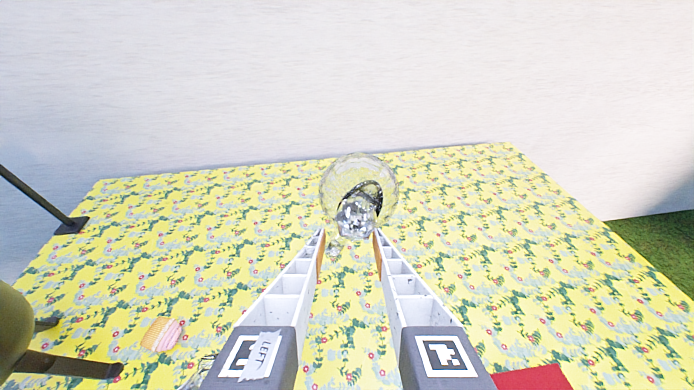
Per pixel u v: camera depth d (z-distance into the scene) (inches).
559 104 41.00
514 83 36.97
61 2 23.45
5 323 13.25
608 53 35.95
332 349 19.91
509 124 42.31
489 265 25.43
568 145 48.28
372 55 31.10
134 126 32.64
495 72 35.27
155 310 21.88
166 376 18.53
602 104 42.43
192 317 21.51
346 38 29.32
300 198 31.95
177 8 25.06
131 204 30.85
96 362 17.92
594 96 40.98
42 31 24.68
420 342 2.96
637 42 35.46
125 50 26.80
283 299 3.81
